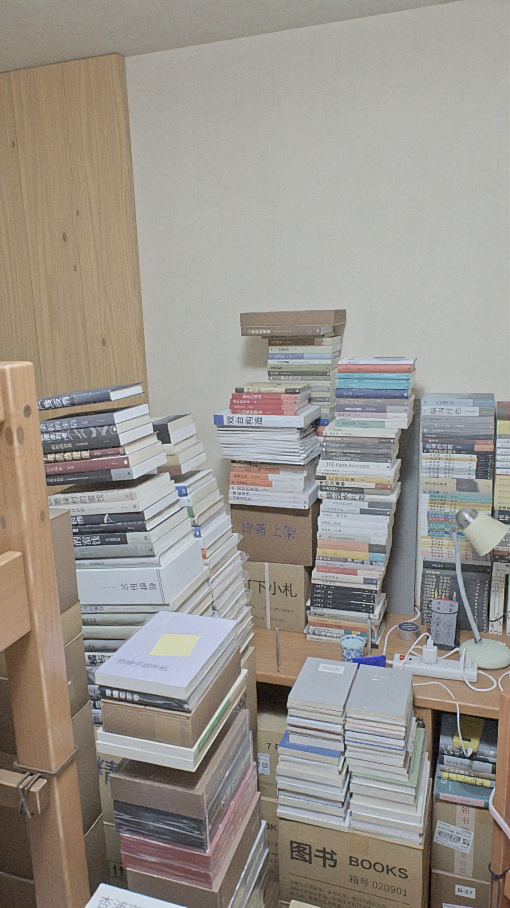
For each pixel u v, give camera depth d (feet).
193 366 7.937
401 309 7.031
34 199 7.934
